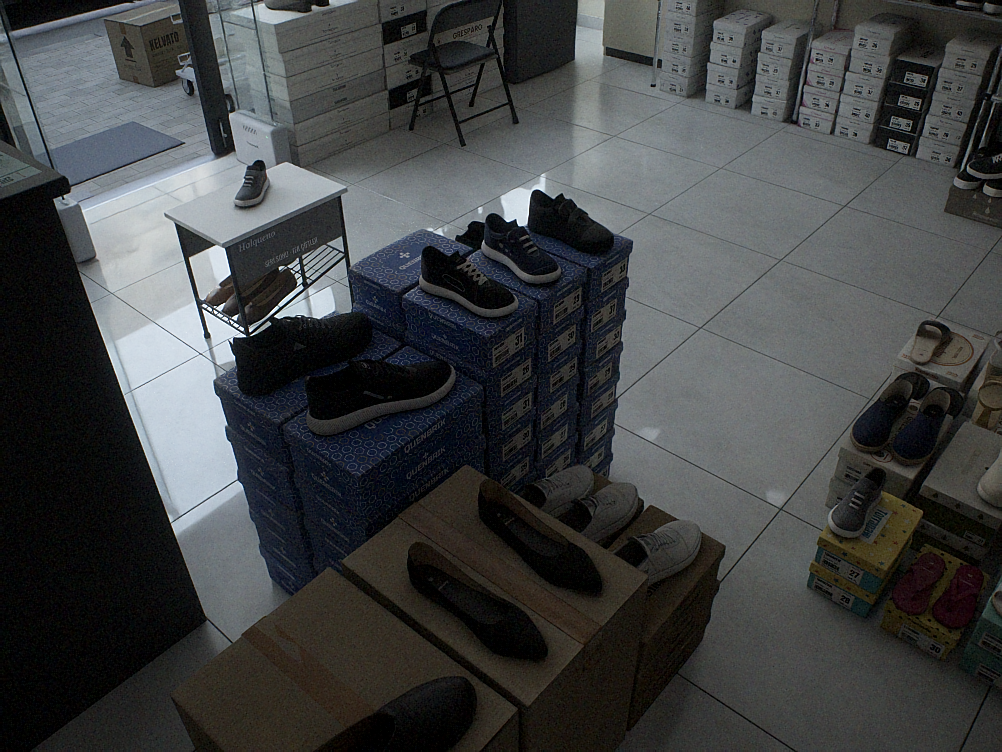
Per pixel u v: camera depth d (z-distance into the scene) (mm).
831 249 3325
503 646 1297
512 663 1297
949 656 1882
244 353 1609
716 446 2446
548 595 1396
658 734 1757
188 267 2755
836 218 3528
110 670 1830
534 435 1955
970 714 1770
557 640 1328
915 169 3897
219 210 2632
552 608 1374
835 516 1933
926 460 2084
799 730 1755
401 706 1167
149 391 2700
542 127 4360
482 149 4152
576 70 5058
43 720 1740
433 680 1232
